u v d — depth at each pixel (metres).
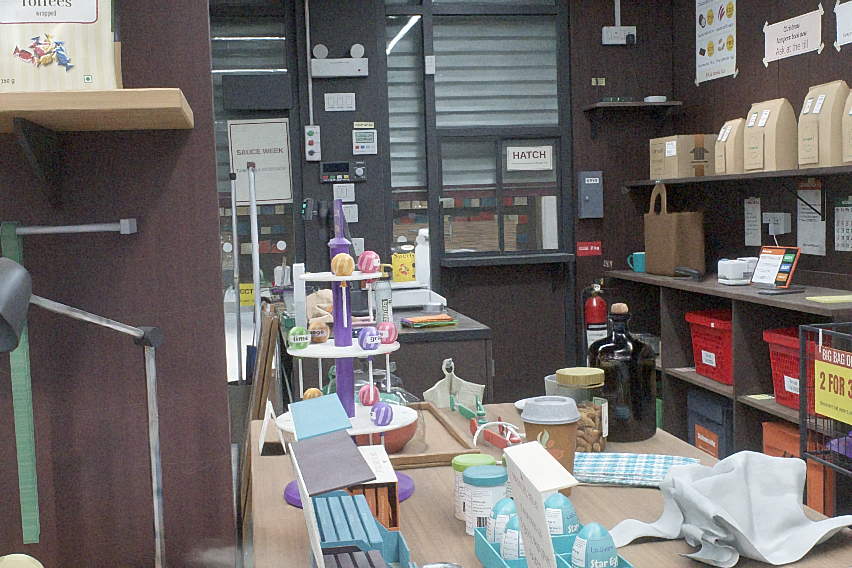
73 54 1.005
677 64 5.374
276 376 4.821
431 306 3.663
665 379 4.777
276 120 5.177
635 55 5.393
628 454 1.482
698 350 4.529
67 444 1.219
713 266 5.036
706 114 5.068
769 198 4.500
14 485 1.212
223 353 1.242
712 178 4.407
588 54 5.350
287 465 1.556
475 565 1.100
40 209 1.195
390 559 1.110
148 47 1.202
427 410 1.903
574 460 1.468
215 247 1.231
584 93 5.362
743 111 4.695
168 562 1.249
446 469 1.500
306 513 0.838
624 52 5.382
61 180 1.196
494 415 1.867
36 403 1.210
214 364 1.241
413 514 1.288
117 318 1.218
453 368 3.100
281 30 5.121
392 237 5.294
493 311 5.430
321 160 5.161
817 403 3.195
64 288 1.206
